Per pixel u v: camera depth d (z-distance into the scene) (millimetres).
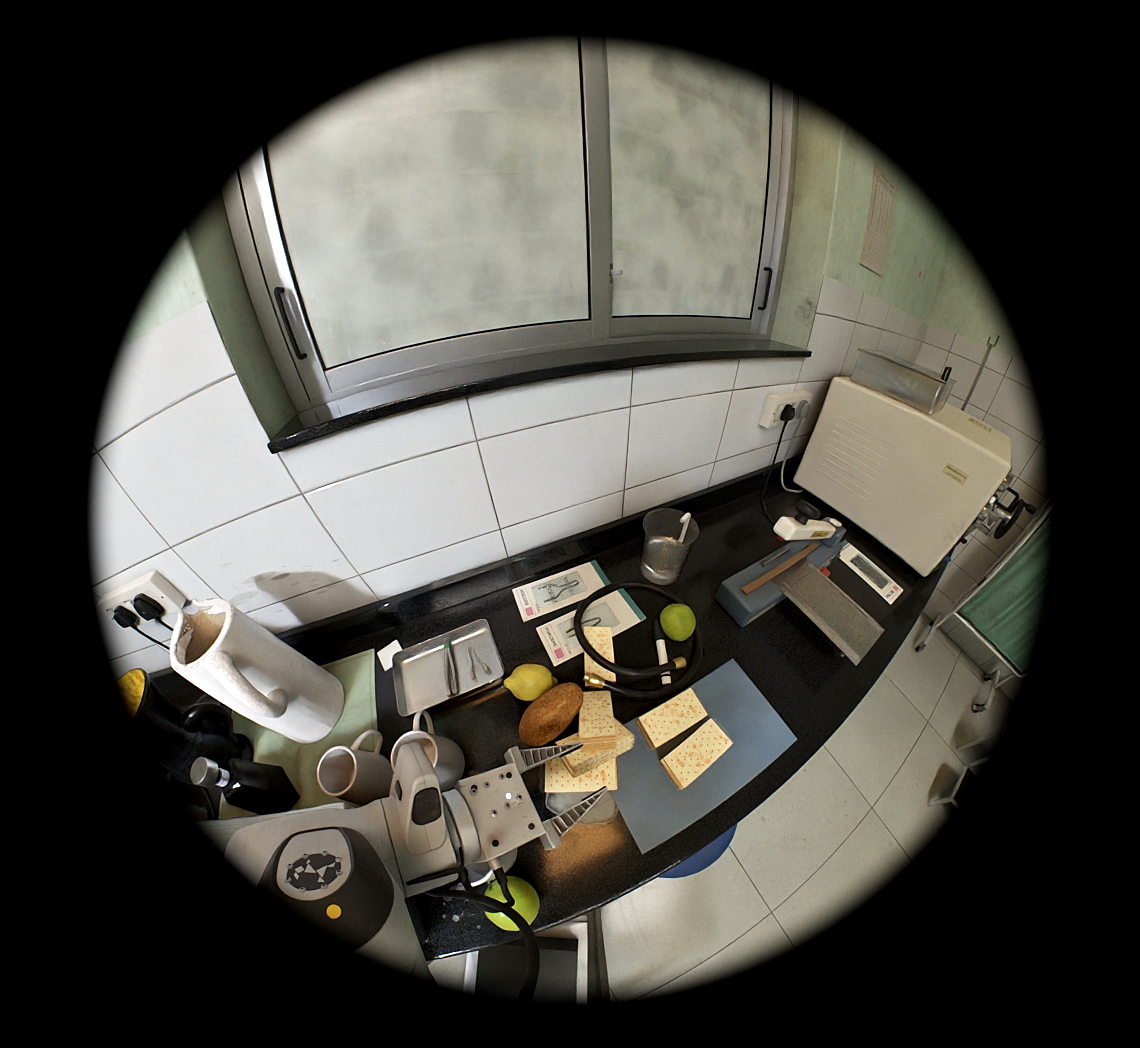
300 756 364
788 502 844
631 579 664
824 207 434
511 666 523
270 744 373
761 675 473
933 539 509
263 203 215
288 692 341
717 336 673
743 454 810
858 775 796
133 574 280
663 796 349
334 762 325
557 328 530
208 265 185
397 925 82
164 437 238
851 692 414
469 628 563
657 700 463
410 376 472
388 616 566
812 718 398
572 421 527
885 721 923
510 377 416
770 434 811
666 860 282
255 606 448
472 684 496
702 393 610
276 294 286
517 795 236
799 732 386
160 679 362
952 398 919
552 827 231
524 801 234
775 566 578
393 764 315
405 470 451
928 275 692
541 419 500
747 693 451
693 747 377
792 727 395
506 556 659
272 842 106
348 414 351
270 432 330
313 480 390
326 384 417
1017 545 645
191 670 219
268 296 295
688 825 313
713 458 760
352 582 525
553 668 518
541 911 240
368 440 398
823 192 414
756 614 520
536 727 387
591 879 272
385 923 78
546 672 467
